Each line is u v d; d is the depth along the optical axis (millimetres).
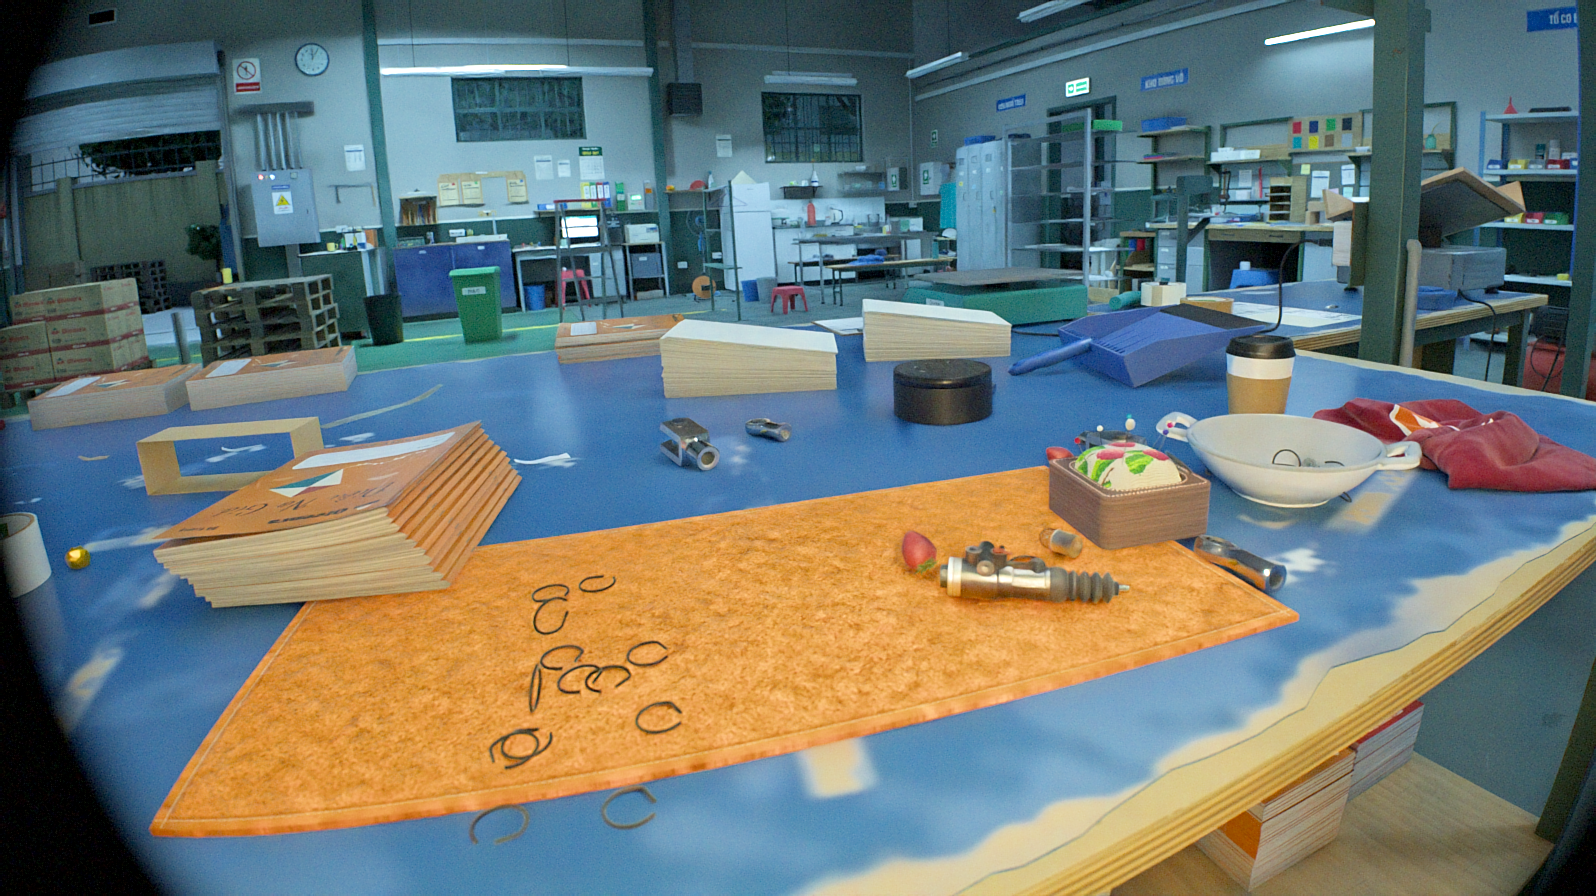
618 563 537
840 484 688
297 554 466
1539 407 811
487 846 286
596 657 418
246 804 292
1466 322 1643
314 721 355
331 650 422
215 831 274
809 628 443
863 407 957
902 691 380
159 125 7480
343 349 1293
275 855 270
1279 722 342
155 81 7339
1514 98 4496
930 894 262
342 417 1011
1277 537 537
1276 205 6167
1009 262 9158
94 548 564
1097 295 7833
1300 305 1704
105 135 7211
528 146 9335
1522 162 4350
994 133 9841
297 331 6012
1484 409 818
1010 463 726
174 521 632
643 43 9712
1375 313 1197
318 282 6312
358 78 8376
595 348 1356
